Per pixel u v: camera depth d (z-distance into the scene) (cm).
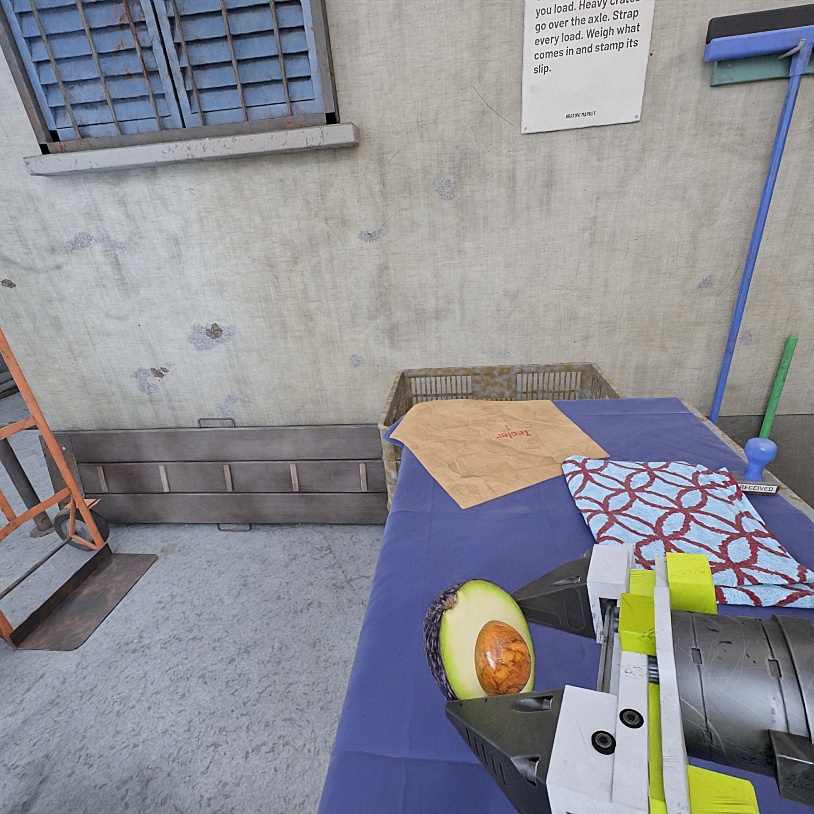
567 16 106.6
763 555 42.6
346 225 132.6
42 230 143.1
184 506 174.4
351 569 152.0
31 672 125.8
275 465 165.0
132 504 177.0
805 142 112.8
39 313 155.9
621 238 126.4
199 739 105.6
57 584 156.8
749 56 103.6
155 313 151.3
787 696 16.1
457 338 144.0
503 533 50.4
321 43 110.6
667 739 15.3
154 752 103.9
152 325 153.3
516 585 43.5
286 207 132.2
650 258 127.9
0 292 154.0
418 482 60.8
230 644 128.7
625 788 14.0
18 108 128.5
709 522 47.2
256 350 153.3
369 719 32.8
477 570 45.6
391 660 37.1
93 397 168.7
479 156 121.4
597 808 14.1
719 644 17.9
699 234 124.0
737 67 106.6
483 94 115.4
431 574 45.6
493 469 62.3
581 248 128.6
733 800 15.2
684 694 17.5
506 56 111.5
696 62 108.3
